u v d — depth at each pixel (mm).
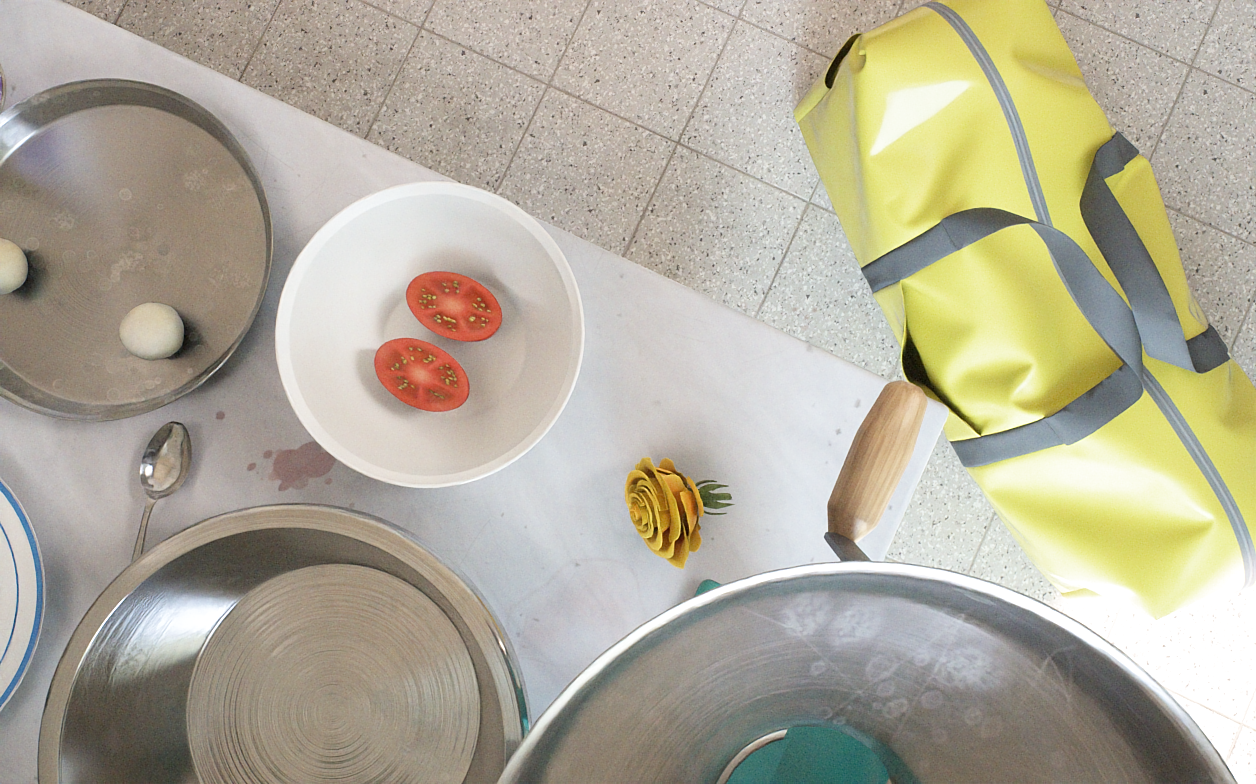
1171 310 1066
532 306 589
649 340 600
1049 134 1159
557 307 572
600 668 249
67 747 505
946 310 1232
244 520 509
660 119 1496
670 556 559
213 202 610
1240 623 1414
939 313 1250
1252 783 1394
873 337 1460
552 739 274
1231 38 1491
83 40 624
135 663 540
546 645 585
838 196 1387
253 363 603
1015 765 302
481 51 1511
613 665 272
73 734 509
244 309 604
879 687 313
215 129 604
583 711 281
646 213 1483
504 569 590
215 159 612
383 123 1503
